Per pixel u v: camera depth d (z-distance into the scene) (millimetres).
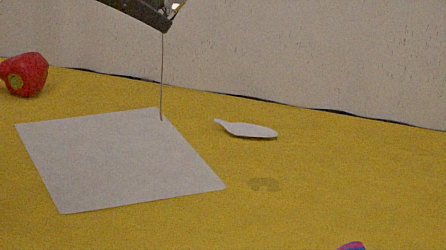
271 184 1438
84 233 1289
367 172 1485
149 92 1758
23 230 1291
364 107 1679
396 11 1601
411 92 1640
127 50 1812
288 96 1720
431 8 1573
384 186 1443
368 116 1682
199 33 1733
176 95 1748
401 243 1290
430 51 1598
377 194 1419
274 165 1498
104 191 1399
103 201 1370
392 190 1432
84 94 1739
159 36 1773
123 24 1793
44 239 1271
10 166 1465
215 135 1594
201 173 1461
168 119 1648
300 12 1654
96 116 1647
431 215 1364
